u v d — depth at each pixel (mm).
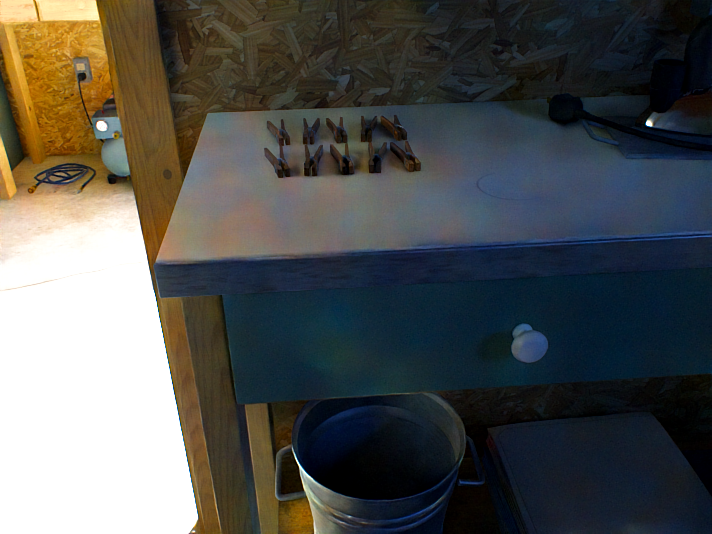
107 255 2456
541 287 627
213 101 932
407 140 825
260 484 1195
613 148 789
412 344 648
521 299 632
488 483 1218
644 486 1055
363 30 901
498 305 633
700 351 681
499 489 1124
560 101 860
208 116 921
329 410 1067
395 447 1125
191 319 631
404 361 658
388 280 601
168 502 1482
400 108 937
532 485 1061
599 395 1264
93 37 3081
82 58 3090
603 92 970
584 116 838
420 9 893
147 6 851
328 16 889
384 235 610
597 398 1267
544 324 649
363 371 660
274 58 910
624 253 606
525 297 631
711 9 870
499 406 1258
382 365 658
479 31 914
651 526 989
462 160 765
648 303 646
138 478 1543
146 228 1019
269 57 909
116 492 1509
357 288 612
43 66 3127
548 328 652
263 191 700
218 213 656
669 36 938
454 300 627
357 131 857
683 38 941
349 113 922
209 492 1288
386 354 652
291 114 922
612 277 628
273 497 1214
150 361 1914
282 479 1250
